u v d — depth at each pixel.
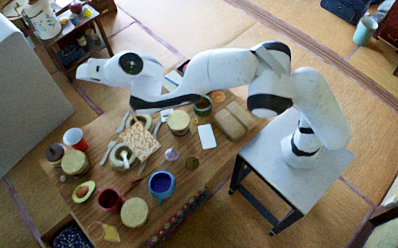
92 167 1.166
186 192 1.096
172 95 0.782
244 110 1.285
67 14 2.083
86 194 1.063
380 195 1.740
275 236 1.652
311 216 1.702
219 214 1.728
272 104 0.684
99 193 1.021
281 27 2.576
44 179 1.885
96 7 2.579
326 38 2.490
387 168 1.833
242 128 1.196
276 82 0.691
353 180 1.806
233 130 1.188
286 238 1.643
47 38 1.936
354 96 2.151
